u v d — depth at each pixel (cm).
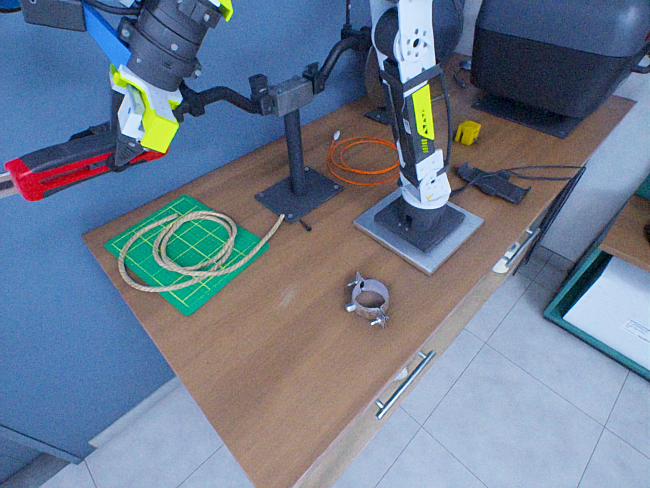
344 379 55.0
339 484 112.1
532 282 164.0
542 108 102.5
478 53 100.0
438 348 125.8
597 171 136.0
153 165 82.4
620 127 123.5
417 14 41.2
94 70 64.9
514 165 92.6
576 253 159.6
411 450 118.1
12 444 108.8
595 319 132.5
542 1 83.6
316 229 78.0
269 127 101.1
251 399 53.3
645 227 117.4
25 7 27.4
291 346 59.0
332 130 107.3
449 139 57.7
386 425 123.6
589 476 111.9
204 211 80.3
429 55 46.4
